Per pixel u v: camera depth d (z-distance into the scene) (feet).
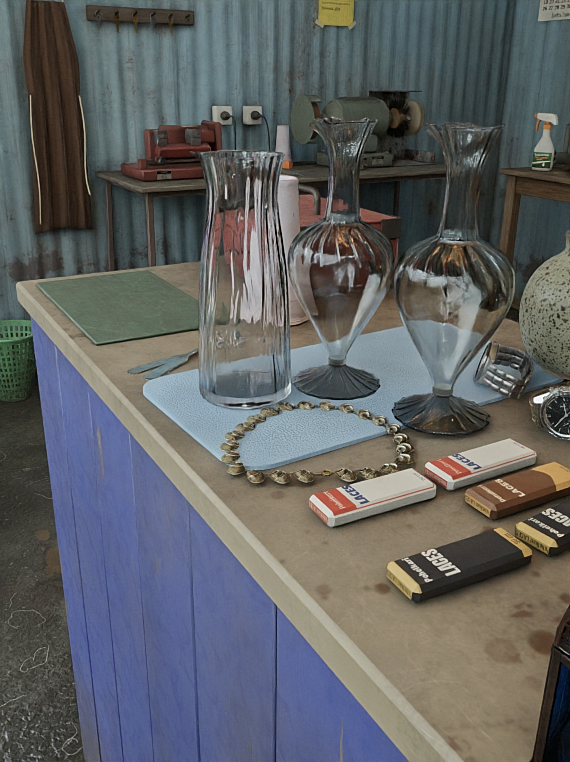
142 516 2.334
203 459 1.814
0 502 7.077
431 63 11.674
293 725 1.586
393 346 2.562
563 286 2.156
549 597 1.341
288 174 9.504
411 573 1.339
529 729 1.067
